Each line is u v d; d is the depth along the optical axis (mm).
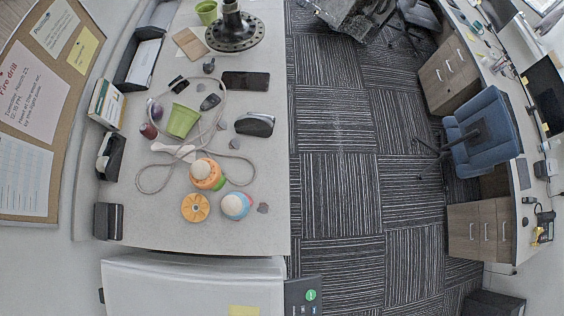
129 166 576
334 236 1422
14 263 206
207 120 620
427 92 1586
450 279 1340
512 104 909
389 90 1733
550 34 1320
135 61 668
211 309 440
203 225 547
